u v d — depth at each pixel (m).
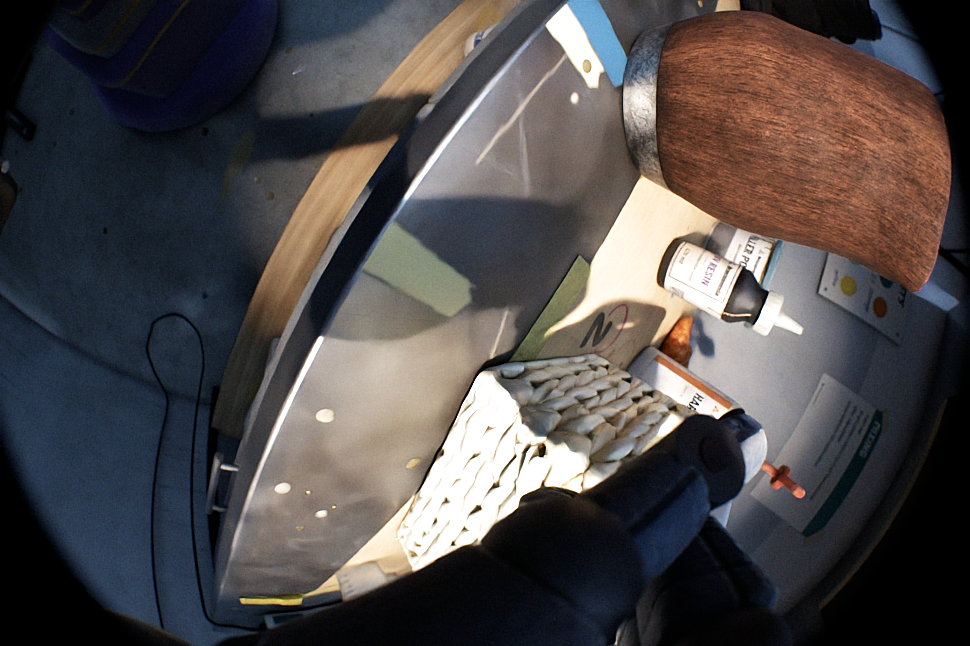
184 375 0.758
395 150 0.266
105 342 0.515
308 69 0.668
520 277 0.149
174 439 0.600
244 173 0.694
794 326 0.153
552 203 0.140
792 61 0.053
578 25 0.104
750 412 0.359
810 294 0.341
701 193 0.124
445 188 0.107
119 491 0.279
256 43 0.463
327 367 0.110
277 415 0.107
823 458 0.211
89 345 0.464
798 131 0.062
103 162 0.382
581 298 0.189
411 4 0.717
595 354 0.234
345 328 0.108
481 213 0.121
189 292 0.703
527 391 0.145
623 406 0.162
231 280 0.783
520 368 0.168
